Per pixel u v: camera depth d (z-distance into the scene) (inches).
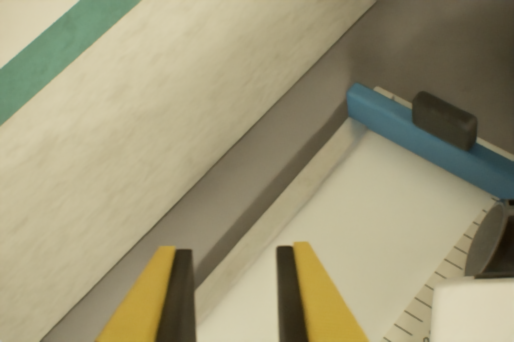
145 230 26.45
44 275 24.09
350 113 26.57
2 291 23.18
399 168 25.91
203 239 26.09
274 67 27.46
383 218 25.15
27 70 20.46
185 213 26.61
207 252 25.86
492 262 18.28
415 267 24.29
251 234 25.11
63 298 25.12
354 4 29.10
